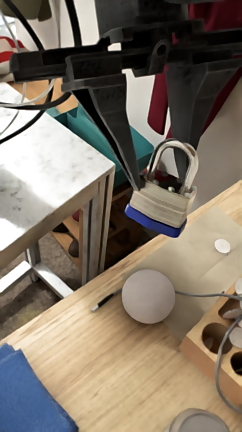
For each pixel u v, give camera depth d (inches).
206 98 10.30
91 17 47.17
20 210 25.40
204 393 19.70
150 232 60.30
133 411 19.03
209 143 41.08
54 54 9.64
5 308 55.90
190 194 10.70
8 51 58.03
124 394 19.45
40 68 9.50
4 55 57.38
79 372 19.92
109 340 20.96
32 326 21.15
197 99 10.24
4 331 53.99
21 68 9.36
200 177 44.84
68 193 26.45
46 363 20.08
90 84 8.86
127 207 11.52
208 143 41.20
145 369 20.20
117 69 9.19
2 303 56.31
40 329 21.08
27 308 56.10
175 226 11.04
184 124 10.78
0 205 25.54
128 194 60.58
